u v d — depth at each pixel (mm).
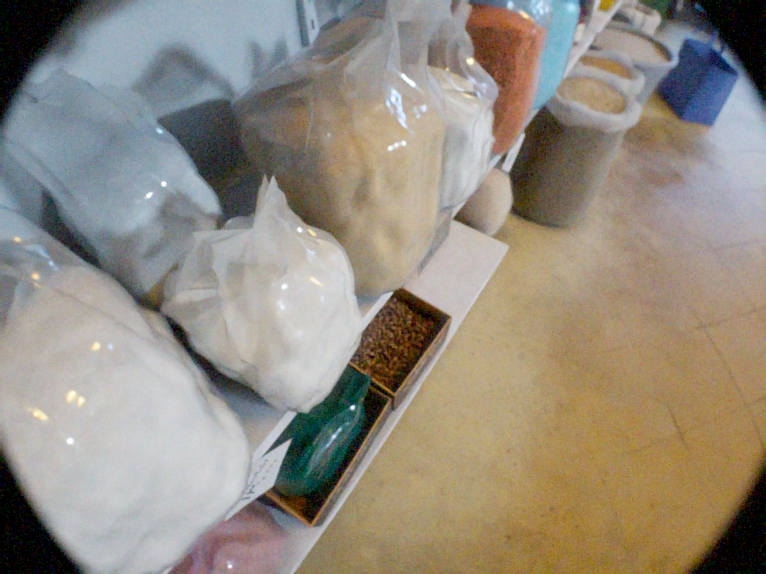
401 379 770
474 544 734
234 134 632
